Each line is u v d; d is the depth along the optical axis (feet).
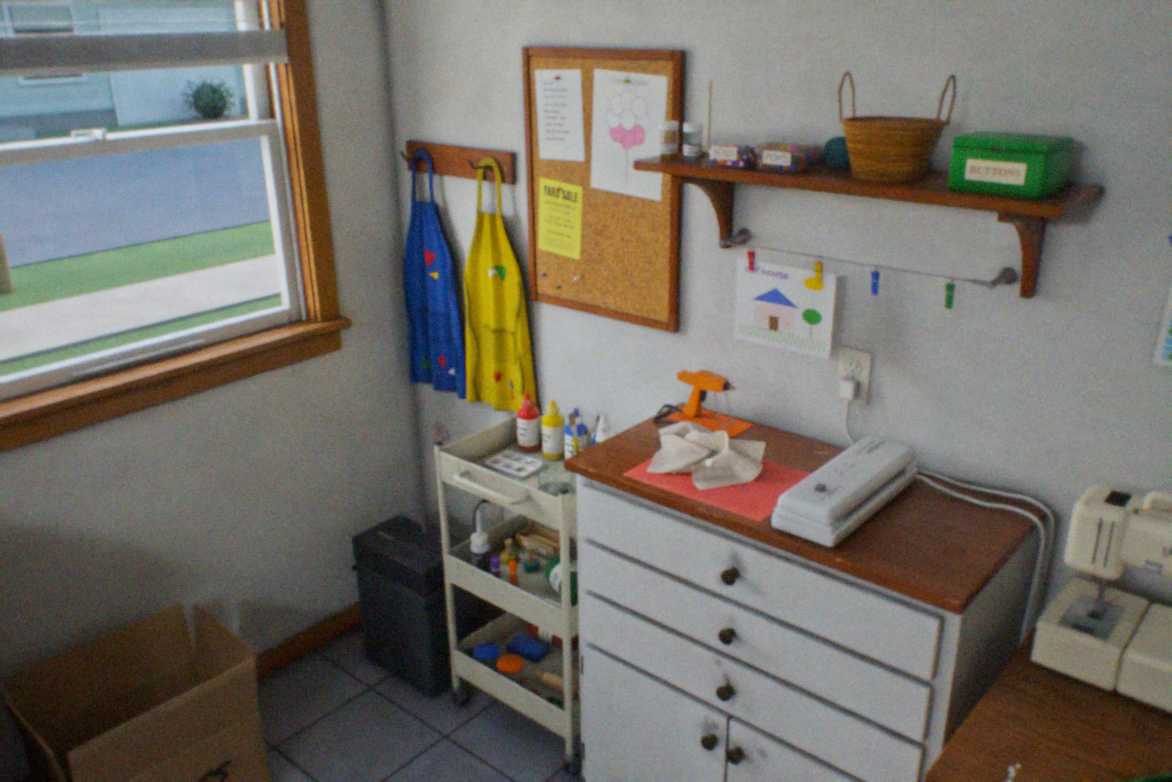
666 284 7.307
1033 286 5.587
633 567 6.459
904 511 5.825
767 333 6.614
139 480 7.792
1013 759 4.650
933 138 5.326
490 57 7.855
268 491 8.743
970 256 5.823
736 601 6.046
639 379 7.806
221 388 8.154
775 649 5.863
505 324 8.557
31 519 7.224
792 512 5.502
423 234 8.910
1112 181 5.223
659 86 6.846
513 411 8.850
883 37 5.787
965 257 5.844
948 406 6.182
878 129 5.330
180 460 8.022
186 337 7.975
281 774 7.994
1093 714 4.937
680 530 6.089
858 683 5.535
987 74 5.474
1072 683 5.162
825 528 5.386
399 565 8.539
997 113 5.498
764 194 6.600
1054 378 5.710
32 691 7.176
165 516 8.036
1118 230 5.271
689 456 6.508
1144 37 4.946
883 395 6.454
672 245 7.144
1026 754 4.680
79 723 7.454
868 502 5.699
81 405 7.262
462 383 9.109
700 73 6.653
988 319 5.861
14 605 7.275
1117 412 5.539
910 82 5.760
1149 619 5.208
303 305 8.693
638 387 7.838
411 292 9.206
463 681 9.064
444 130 8.443
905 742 5.458
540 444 8.483
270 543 8.889
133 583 7.958
